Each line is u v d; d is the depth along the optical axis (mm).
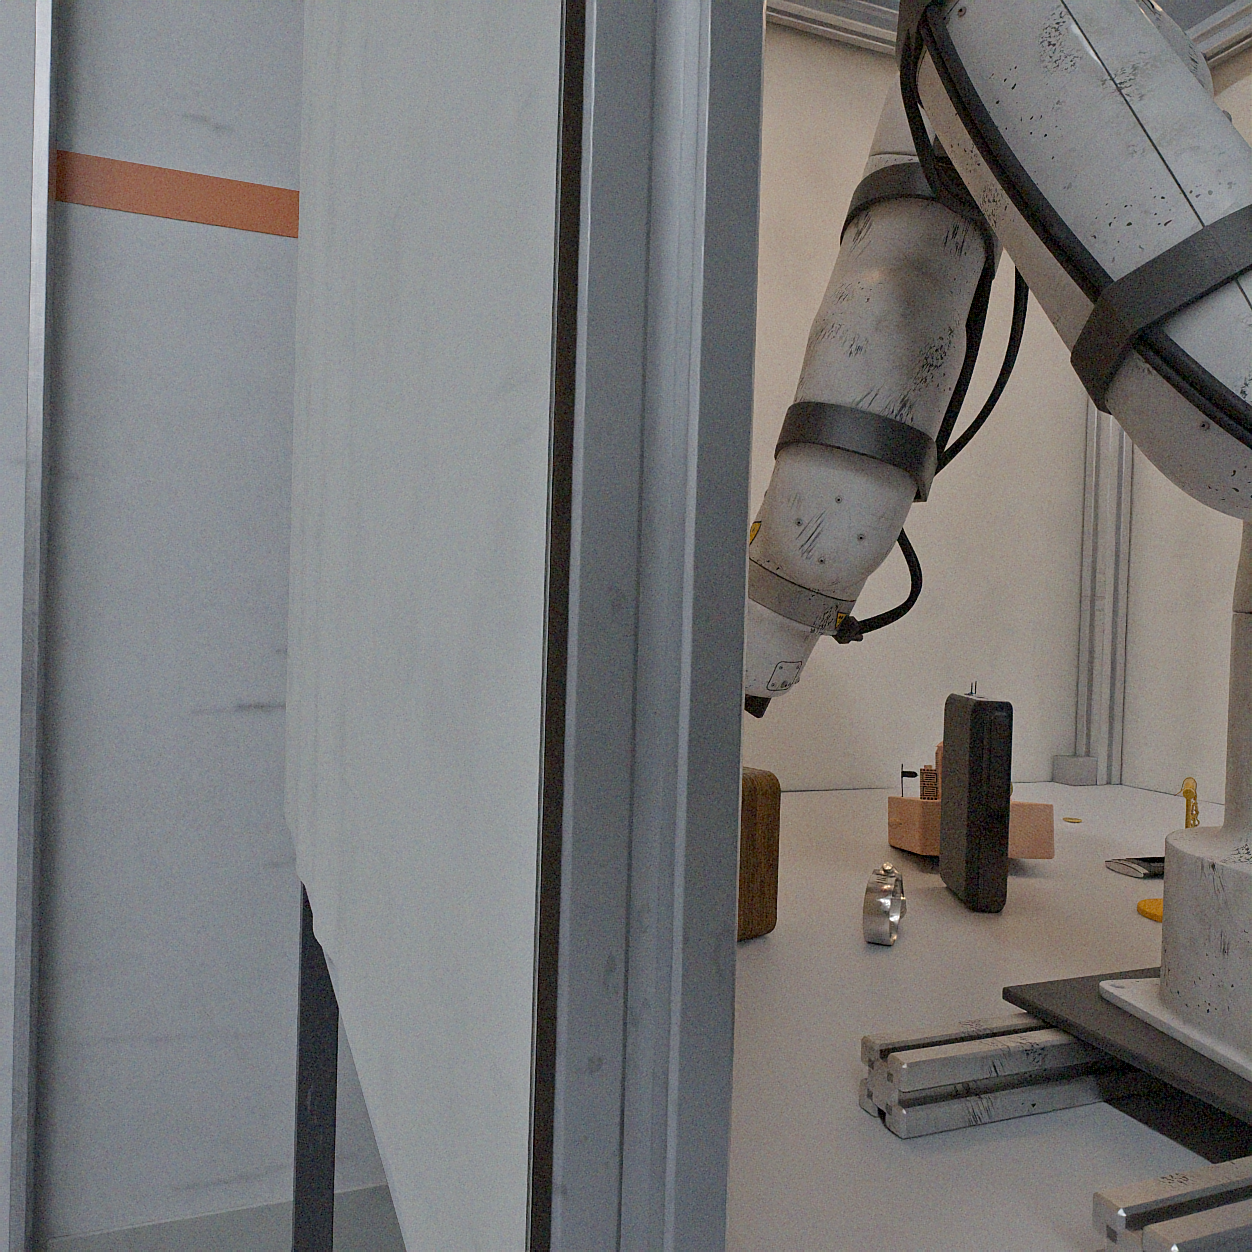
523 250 214
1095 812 1125
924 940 646
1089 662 1346
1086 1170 375
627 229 201
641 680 214
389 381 402
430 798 301
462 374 272
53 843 1113
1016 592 1326
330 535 604
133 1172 1149
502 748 220
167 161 1138
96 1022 1132
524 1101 200
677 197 215
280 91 1179
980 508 1299
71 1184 1127
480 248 255
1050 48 368
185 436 1151
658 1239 213
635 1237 217
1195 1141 399
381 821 397
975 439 1292
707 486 209
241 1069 1188
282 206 1182
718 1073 213
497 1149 216
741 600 212
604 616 201
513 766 212
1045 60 369
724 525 210
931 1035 420
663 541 215
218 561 1167
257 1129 1196
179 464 1149
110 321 1121
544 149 202
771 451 1189
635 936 215
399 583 372
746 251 211
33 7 1034
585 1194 203
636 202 202
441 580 292
